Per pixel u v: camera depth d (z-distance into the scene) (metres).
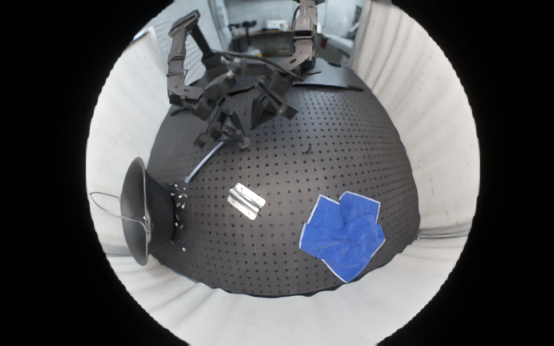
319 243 0.220
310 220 0.262
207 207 0.275
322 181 0.296
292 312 0.125
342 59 0.701
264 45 1.900
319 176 0.300
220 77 0.144
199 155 0.329
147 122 0.304
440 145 0.131
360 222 0.231
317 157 0.318
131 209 0.150
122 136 0.144
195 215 0.266
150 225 0.107
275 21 1.209
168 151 0.344
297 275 0.215
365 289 0.137
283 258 0.234
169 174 0.309
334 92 0.421
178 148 0.345
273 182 0.297
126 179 0.145
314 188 0.290
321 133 0.344
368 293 0.116
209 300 0.122
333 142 0.333
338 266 0.207
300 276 0.214
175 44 0.081
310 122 0.359
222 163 0.318
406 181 0.283
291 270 0.221
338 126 0.354
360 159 0.314
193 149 0.339
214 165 0.316
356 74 0.514
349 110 0.387
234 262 0.227
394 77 0.258
